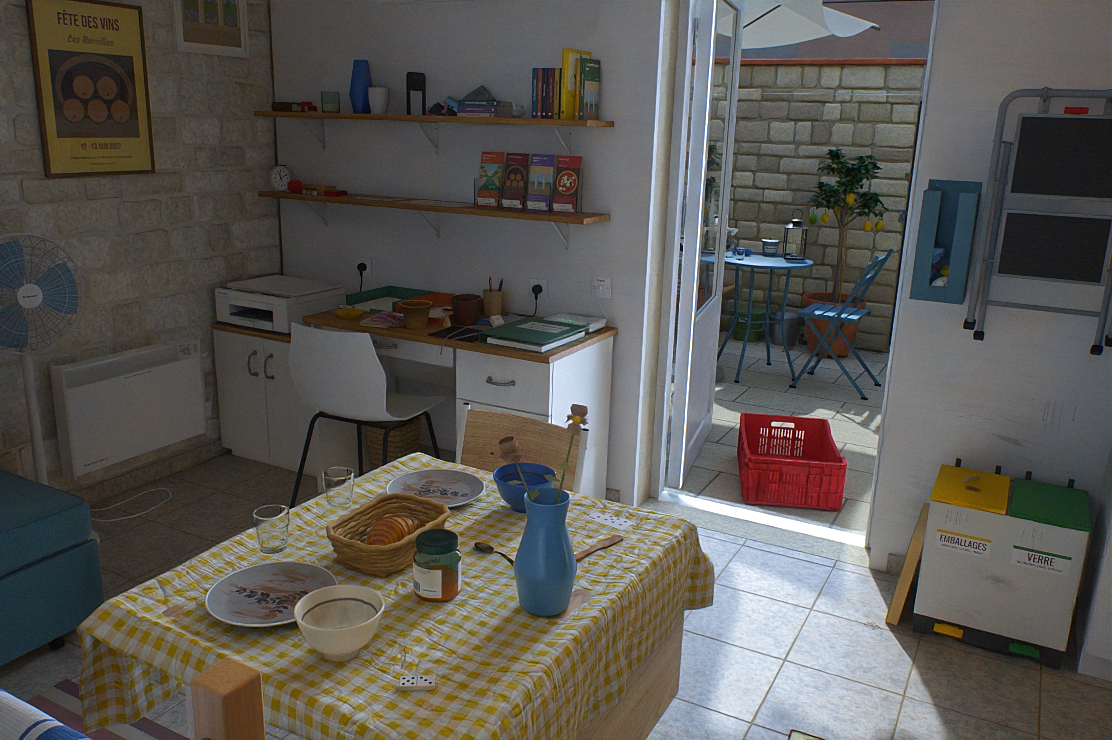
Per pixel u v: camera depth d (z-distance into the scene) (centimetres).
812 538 343.7
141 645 133.4
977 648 273.1
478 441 227.0
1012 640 267.2
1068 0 256.7
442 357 328.1
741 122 651.2
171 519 343.3
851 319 518.9
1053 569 257.4
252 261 409.9
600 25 325.3
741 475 393.0
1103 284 255.7
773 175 648.1
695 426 414.4
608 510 181.6
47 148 316.0
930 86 293.9
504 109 338.9
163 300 371.1
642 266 338.1
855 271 635.6
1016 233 263.7
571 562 141.3
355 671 126.8
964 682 255.9
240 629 136.3
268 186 412.8
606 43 325.7
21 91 307.3
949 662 265.4
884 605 296.5
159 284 368.1
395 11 365.6
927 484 305.4
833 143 624.3
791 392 534.3
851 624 284.5
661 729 232.2
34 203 317.4
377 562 151.5
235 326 387.0
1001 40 266.8
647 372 354.3
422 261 386.6
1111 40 253.9
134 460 369.7
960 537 267.9
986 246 280.8
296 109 387.7
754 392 532.0
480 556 161.4
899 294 311.9
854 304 551.2
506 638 136.0
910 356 299.0
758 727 234.1
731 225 671.0
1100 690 253.8
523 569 140.3
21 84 306.9
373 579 152.3
